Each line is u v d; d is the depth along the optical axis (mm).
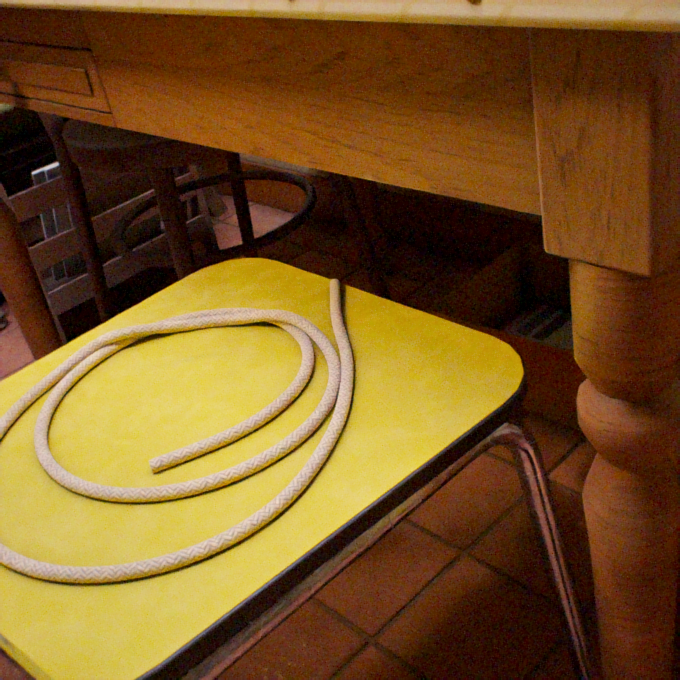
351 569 1100
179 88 680
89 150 1267
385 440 573
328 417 605
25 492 596
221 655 477
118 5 580
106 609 491
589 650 748
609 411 495
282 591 494
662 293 445
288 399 621
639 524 527
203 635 465
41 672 432
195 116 683
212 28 612
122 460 606
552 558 688
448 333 668
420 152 525
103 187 1714
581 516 1105
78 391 694
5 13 833
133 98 738
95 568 507
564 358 1194
